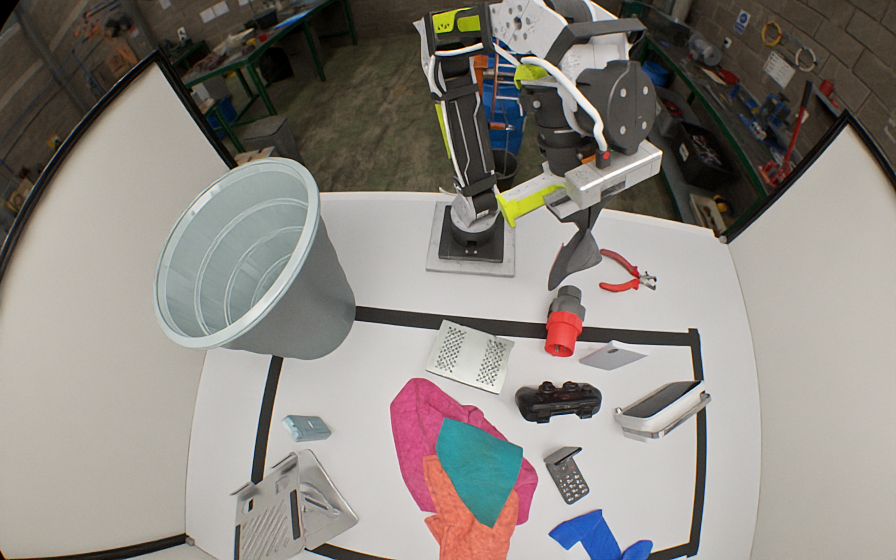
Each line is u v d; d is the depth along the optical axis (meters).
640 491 0.450
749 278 0.590
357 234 0.706
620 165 0.204
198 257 0.408
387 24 3.137
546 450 0.501
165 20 2.063
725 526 0.377
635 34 0.151
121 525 0.218
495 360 0.549
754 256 0.570
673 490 0.440
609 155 0.198
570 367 0.565
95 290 0.274
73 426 0.191
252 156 1.544
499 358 0.550
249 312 0.284
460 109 0.409
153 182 0.380
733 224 1.118
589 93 0.169
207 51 2.951
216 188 0.390
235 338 0.282
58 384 0.178
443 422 0.481
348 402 0.545
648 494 0.445
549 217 0.715
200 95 2.412
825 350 0.316
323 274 0.414
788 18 0.610
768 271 0.517
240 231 0.475
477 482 0.433
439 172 1.994
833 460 0.220
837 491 0.178
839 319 0.286
